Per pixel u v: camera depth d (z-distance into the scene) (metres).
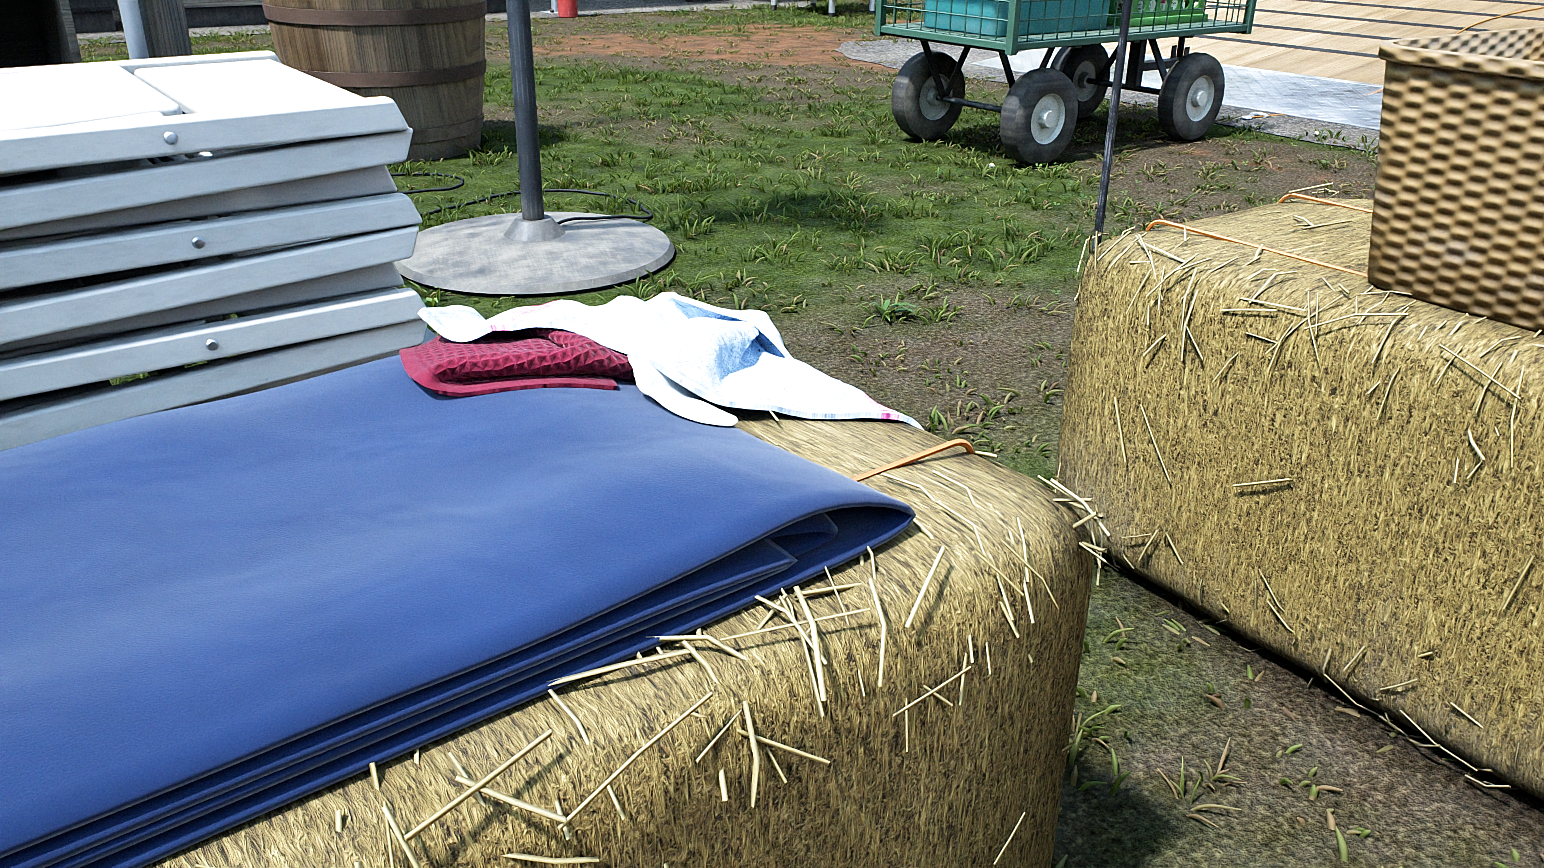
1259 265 1.088
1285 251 1.129
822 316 2.028
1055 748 0.726
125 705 0.422
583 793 0.469
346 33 2.922
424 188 2.851
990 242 2.455
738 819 0.529
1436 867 0.889
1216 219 1.284
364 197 1.228
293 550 0.537
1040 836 0.751
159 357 1.142
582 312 0.844
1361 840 0.913
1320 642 1.052
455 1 3.022
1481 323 0.940
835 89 4.285
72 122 1.077
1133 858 0.893
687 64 4.914
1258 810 0.942
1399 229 0.985
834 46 5.626
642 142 3.411
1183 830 0.920
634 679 0.507
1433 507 0.936
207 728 0.418
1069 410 1.262
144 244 1.103
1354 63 4.566
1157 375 1.138
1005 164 3.200
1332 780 0.975
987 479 0.695
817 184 2.949
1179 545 1.162
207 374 1.181
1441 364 0.914
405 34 2.959
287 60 3.026
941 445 0.715
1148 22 3.379
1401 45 0.979
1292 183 3.034
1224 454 1.093
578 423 0.653
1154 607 1.209
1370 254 1.025
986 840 0.687
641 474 0.577
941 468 0.702
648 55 5.221
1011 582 0.615
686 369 0.750
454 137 3.169
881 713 0.574
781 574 0.569
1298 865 0.889
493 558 0.515
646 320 0.821
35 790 0.388
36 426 1.104
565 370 0.710
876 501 0.592
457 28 3.055
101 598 0.500
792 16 6.969
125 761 0.402
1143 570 1.215
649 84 4.348
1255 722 1.042
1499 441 0.883
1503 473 0.886
